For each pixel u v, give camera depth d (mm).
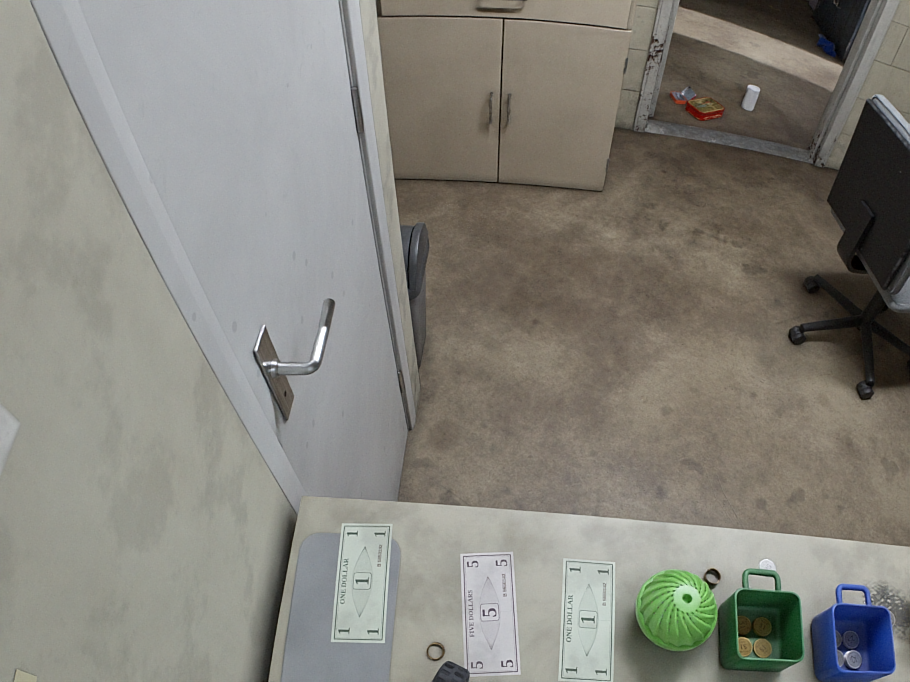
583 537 827
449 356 2005
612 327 2074
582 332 2060
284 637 767
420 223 1572
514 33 1698
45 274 311
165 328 469
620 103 2378
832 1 2932
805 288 2201
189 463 546
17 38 220
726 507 1861
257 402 700
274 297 735
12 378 301
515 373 1991
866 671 716
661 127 2516
